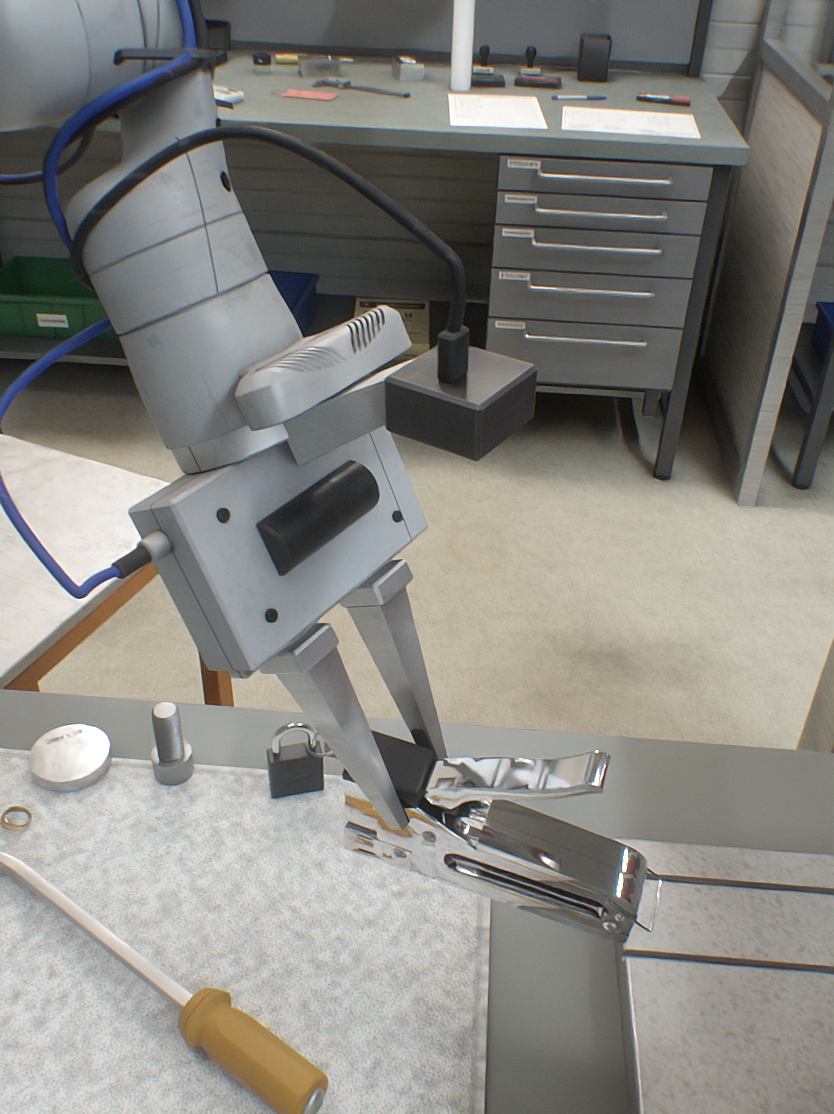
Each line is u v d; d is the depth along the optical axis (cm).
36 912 70.3
